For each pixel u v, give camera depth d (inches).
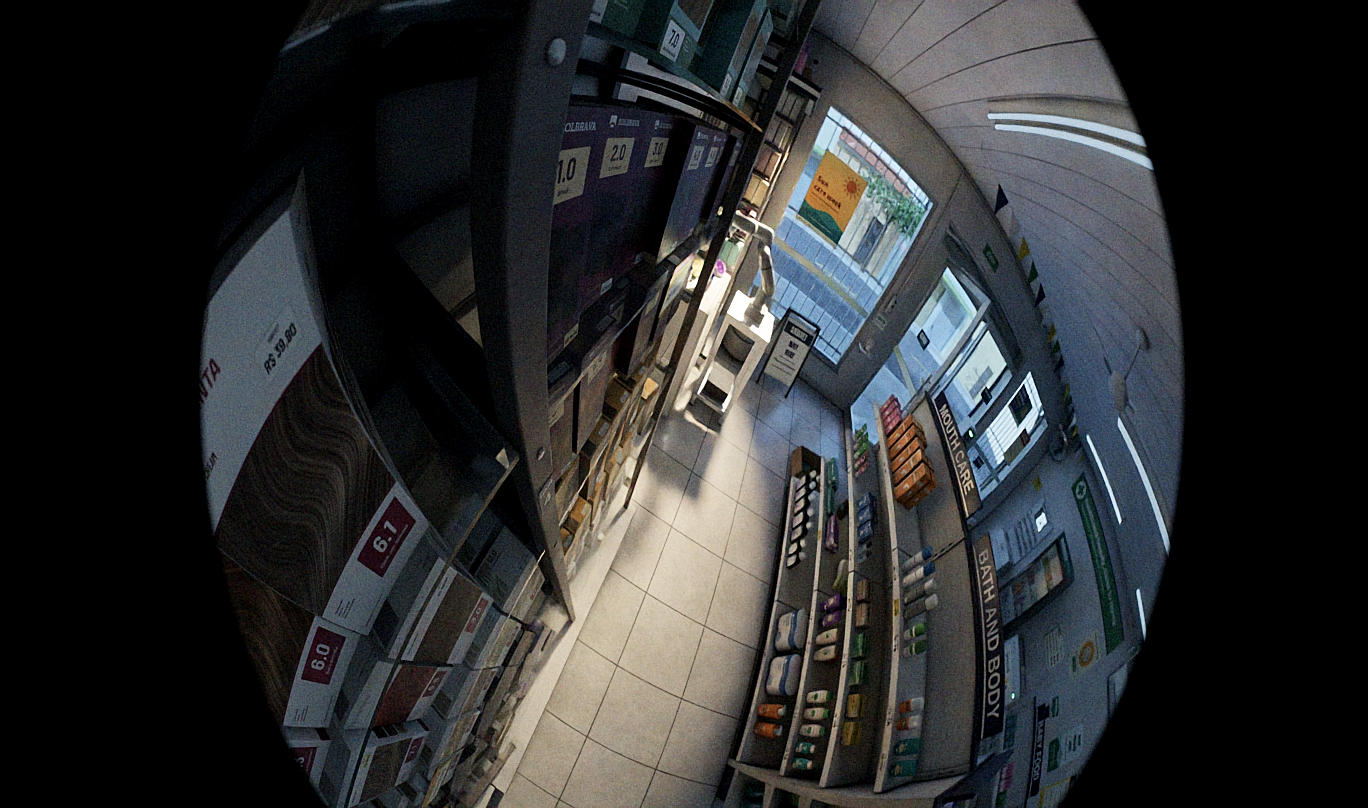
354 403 2.27
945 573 31.52
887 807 8.52
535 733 30.39
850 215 90.67
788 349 109.63
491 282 3.89
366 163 4.53
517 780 21.50
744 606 63.78
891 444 53.14
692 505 75.56
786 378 115.13
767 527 80.01
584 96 6.41
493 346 4.80
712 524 74.44
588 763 30.77
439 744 4.33
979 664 15.05
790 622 53.43
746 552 73.03
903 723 17.87
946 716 15.16
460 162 12.21
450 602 5.91
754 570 70.63
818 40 58.67
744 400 107.81
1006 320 75.25
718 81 10.00
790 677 43.84
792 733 33.06
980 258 68.04
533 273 4.40
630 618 53.37
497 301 4.06
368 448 2.40
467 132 11.36
